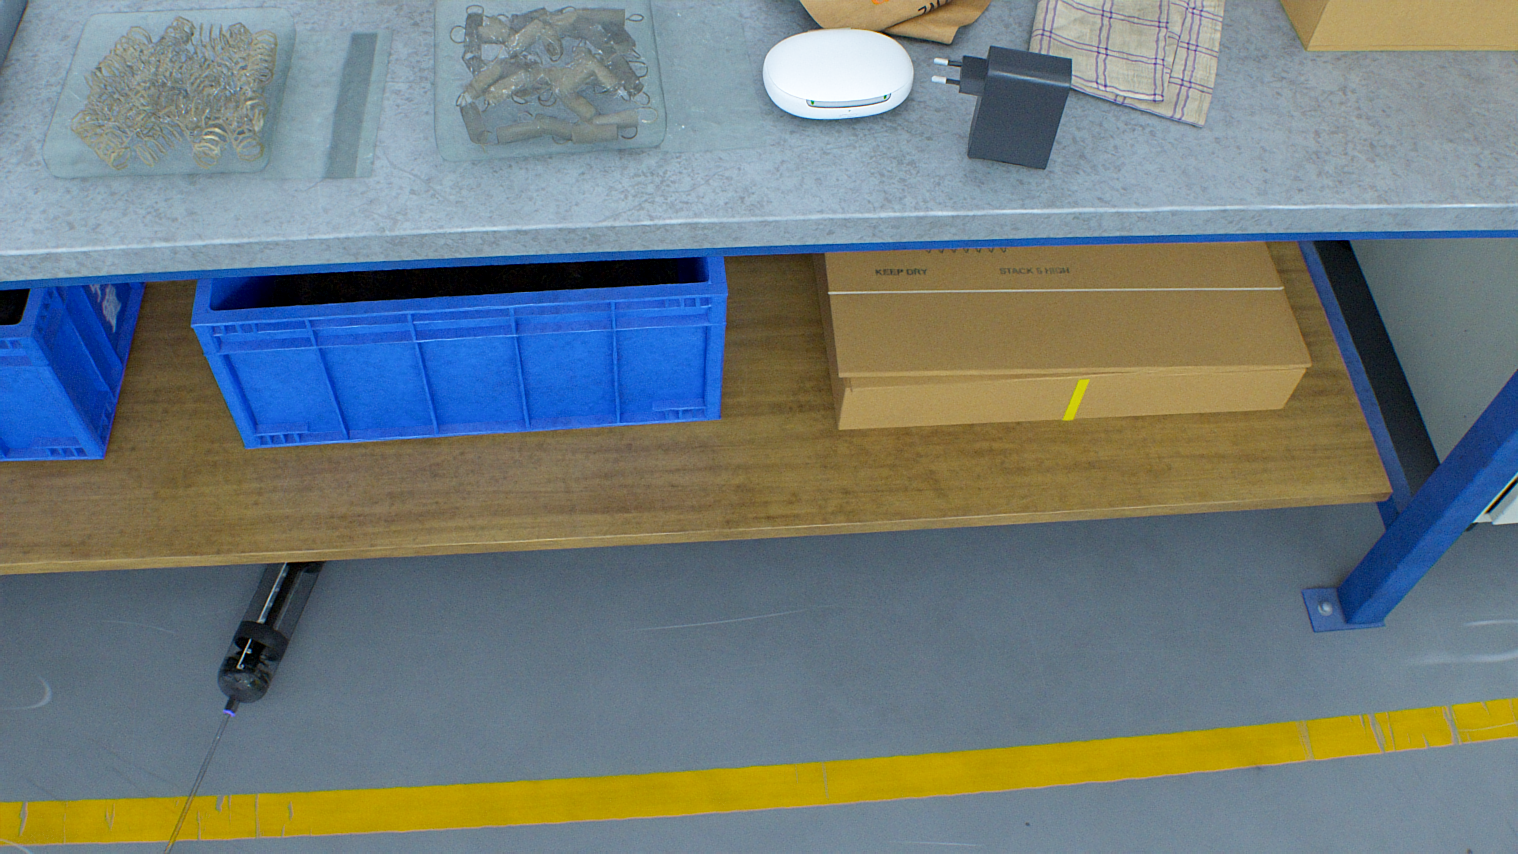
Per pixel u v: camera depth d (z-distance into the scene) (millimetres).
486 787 1530
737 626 1656
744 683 1616
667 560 1699
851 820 1532
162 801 1495
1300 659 1668
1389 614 1709
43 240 902
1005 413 1578
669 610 1662
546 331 1402
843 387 1521
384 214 928
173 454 1510
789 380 1610
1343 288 2004
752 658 1634
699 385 1528
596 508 1503
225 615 1624
